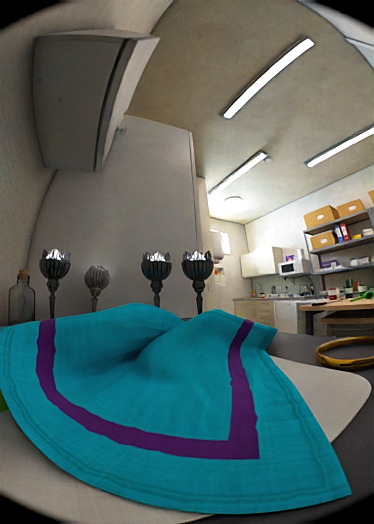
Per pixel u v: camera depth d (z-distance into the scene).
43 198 0.383
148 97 1.075
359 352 0.091
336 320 0.930
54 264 0.256
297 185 2.526
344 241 1.998
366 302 0.729
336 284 2.285
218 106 1.207
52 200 0.396
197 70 0.792
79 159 0.327
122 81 0.158
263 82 0.829
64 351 0.080
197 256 0.305
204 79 0.890
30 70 0.075
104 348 0.095
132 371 0.103
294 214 3.068
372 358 0.066
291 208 3.125
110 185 0.481
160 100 1.124
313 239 2.406
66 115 0.197
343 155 1.613
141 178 0.533
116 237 0.456
